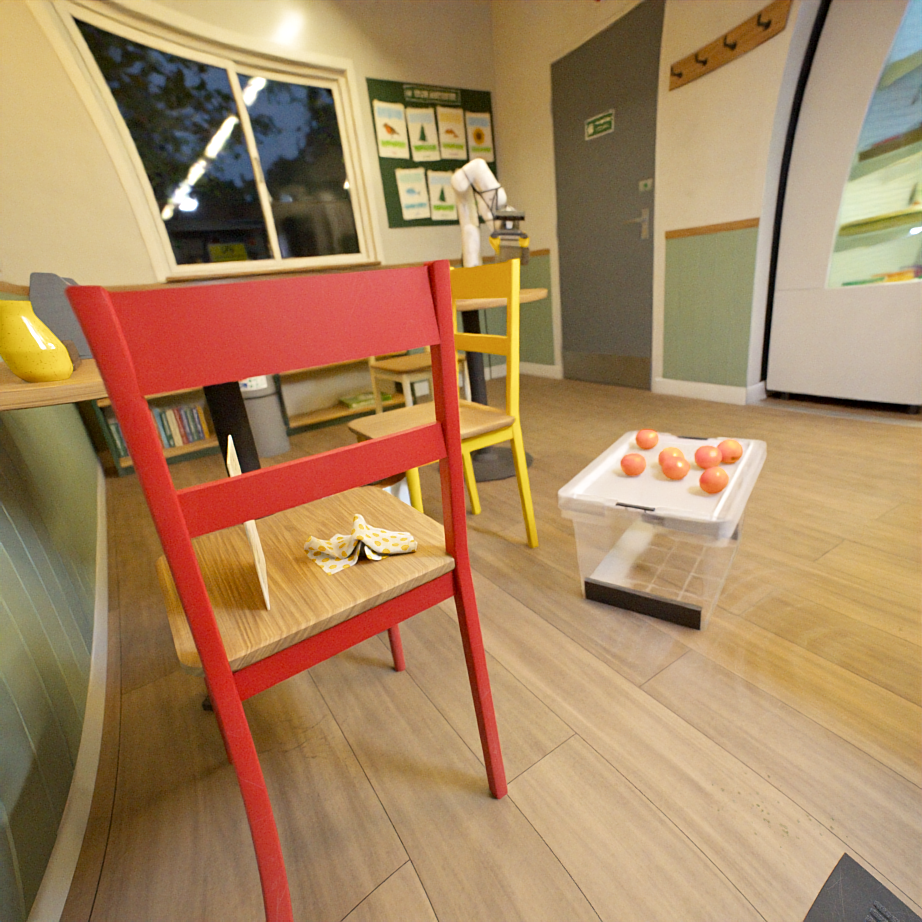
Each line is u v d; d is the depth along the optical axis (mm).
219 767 1050
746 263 2748
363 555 830
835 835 850
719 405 3003
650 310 3303
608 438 2661
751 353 2875
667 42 2825
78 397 817
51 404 805
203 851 914
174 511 543
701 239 2911
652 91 2936
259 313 533
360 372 3764
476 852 846
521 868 820
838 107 2463
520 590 1491
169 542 550
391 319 616
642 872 804
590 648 1246
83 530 1689
